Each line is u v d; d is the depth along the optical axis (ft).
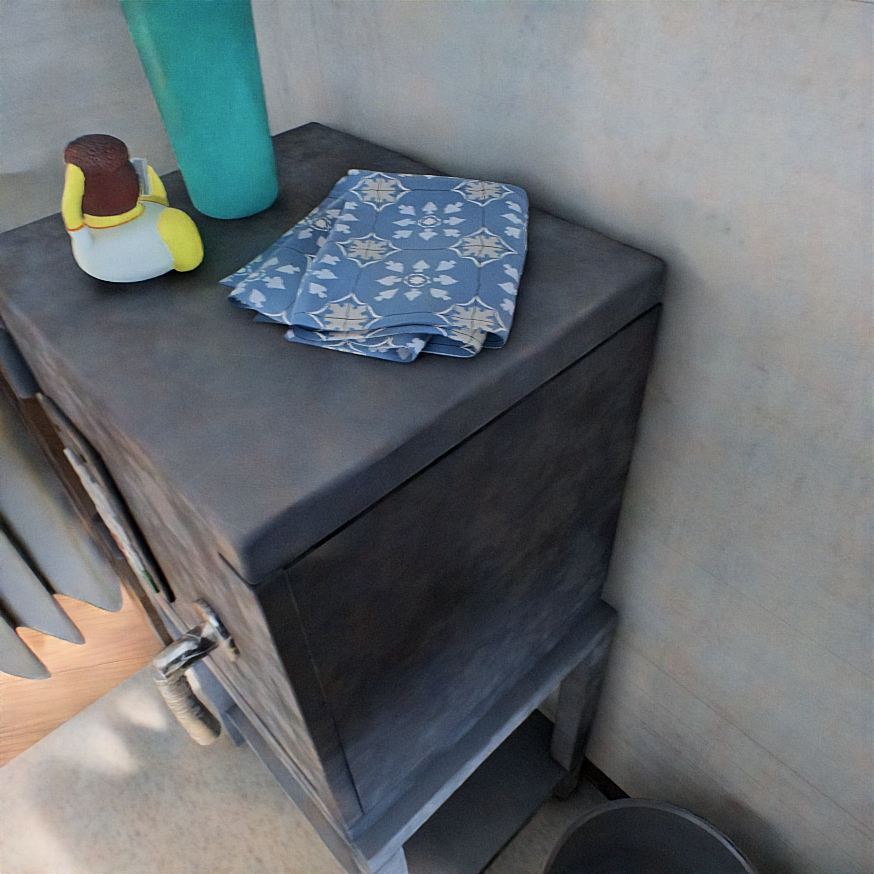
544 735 3.272
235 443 1.187
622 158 1.574
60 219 1.830
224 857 3.293
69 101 2.412
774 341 1.526
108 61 2.435
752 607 1.995
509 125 1.763
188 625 2.278
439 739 1.996
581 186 1.695
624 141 1.549
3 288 1.591
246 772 3.568
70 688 3.945
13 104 2.306
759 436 1.681
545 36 1.562
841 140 1.234
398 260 1.484
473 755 2.092
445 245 1.514
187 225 1.507
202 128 1.593
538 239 1.637
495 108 1.769
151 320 1.468
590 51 1.500
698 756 2.608
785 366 1.536
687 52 1.353
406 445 1.197
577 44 1.514
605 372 1.596
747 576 1.947
